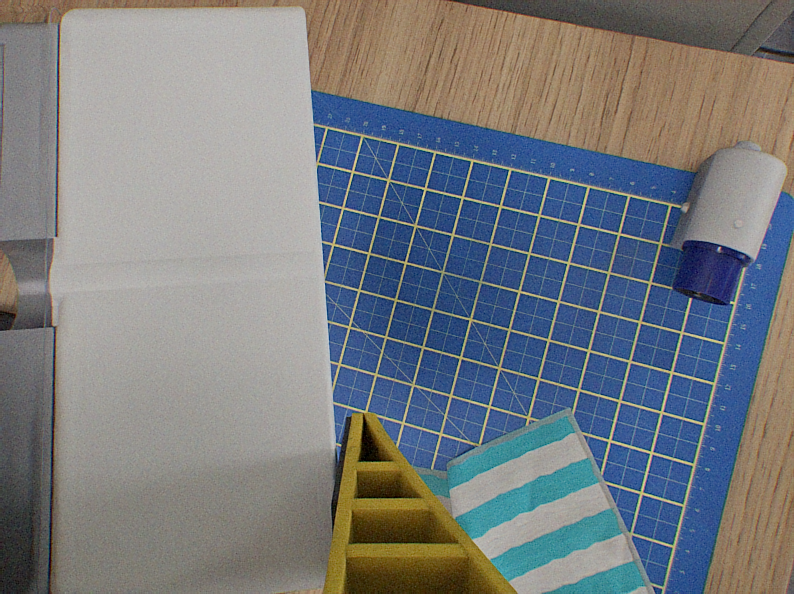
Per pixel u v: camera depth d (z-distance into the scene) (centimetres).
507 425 42.3
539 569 41.1
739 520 40.2
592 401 41.6
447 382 43.0
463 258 43.3
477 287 43.1
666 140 42.2
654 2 42.4
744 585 40.0
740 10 40.9
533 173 43.0
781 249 40.7
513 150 43.3
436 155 44.0
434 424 42.9
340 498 9.2
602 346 41.8
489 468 41.9
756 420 40.5
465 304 43.1
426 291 43.5
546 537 41.2
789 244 40.6
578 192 42.6
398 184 44.3
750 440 40.4
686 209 40.2
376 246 44.2
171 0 47.7
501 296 42.8
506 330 42.6
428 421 43.0
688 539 40.3
